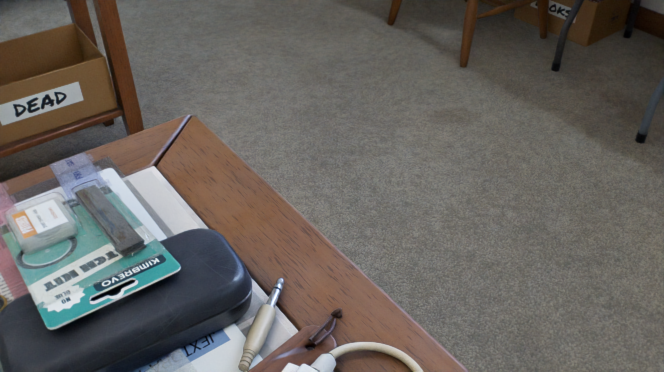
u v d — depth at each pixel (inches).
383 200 66.96
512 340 52.87
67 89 62.72
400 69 88.52
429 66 89.30
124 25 100.70
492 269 59.14
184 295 15.52
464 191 67.98
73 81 62.64
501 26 99.01
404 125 77.81
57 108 63.14
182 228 19.64
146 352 15.22
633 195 67.07
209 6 105.77
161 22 101.38
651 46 93.40
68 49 70.52
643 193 67.33
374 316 16.91
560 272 58.76
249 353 15.50
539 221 64.15
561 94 83.14
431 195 67.47
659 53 91.62
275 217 20.00
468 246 61.59
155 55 92.72
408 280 58.17
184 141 23.26
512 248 61.22
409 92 83.80
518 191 67.89
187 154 22.64
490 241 62.07
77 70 62.30
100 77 64.05
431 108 80.73
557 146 74.09
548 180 69.27
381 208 65.88
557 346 52.34
